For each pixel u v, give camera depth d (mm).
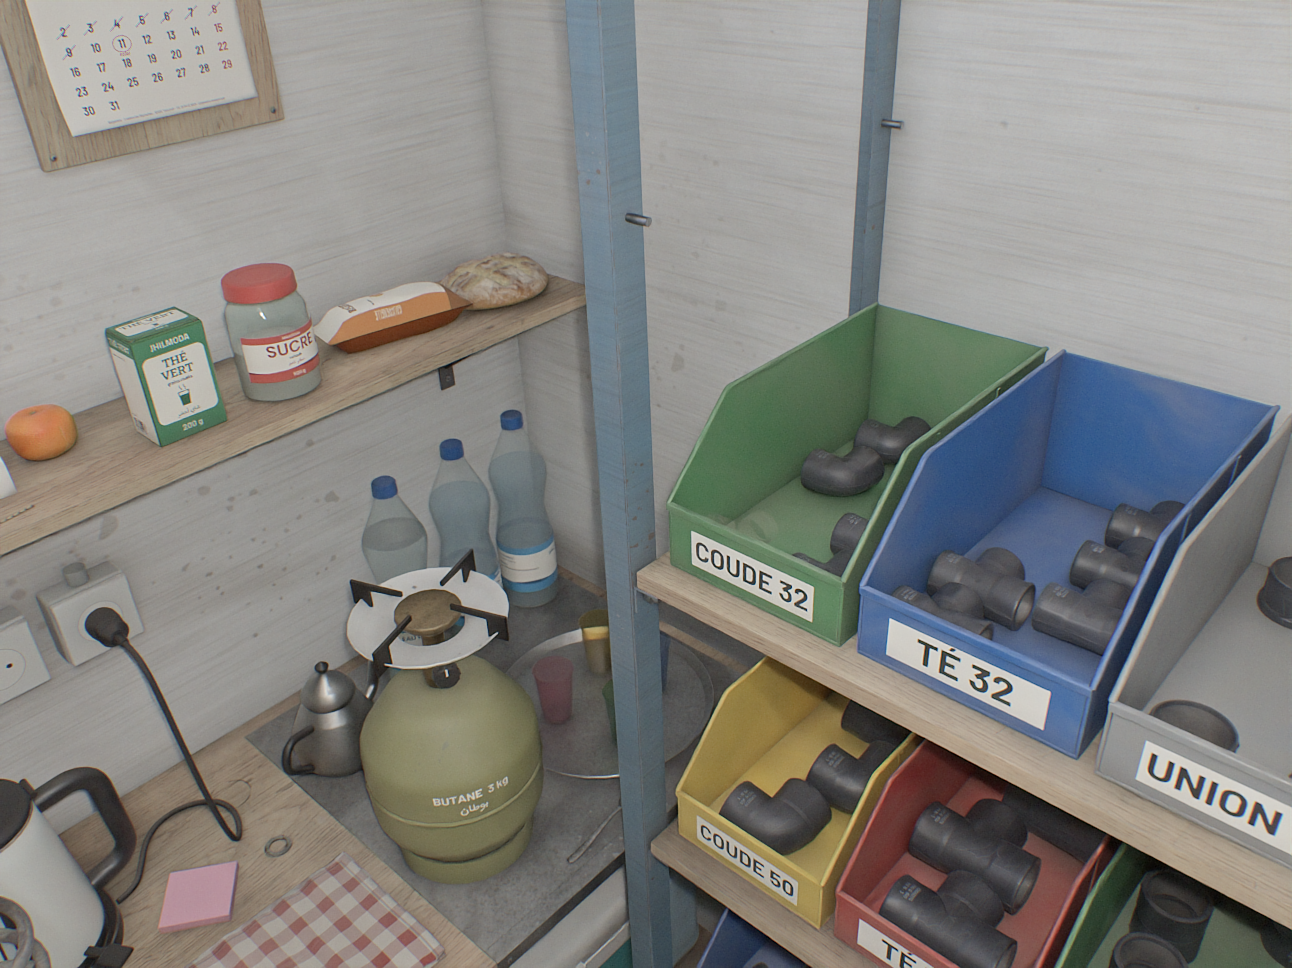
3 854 1050
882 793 1039
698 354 1390
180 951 1186
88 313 1161
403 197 1408
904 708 826
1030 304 1050
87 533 1241
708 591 961
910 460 870
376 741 1173
